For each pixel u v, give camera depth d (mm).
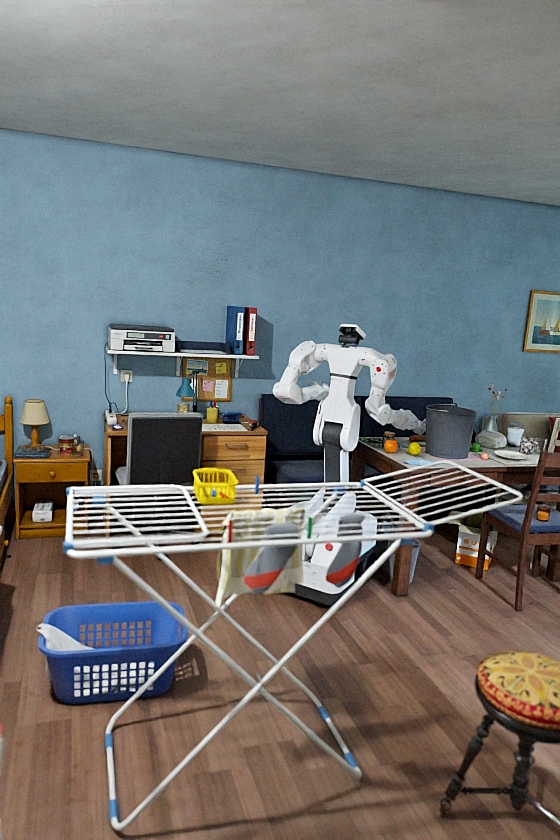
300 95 2800
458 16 1961
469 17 1963
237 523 1987
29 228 3905
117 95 2974
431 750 2259
